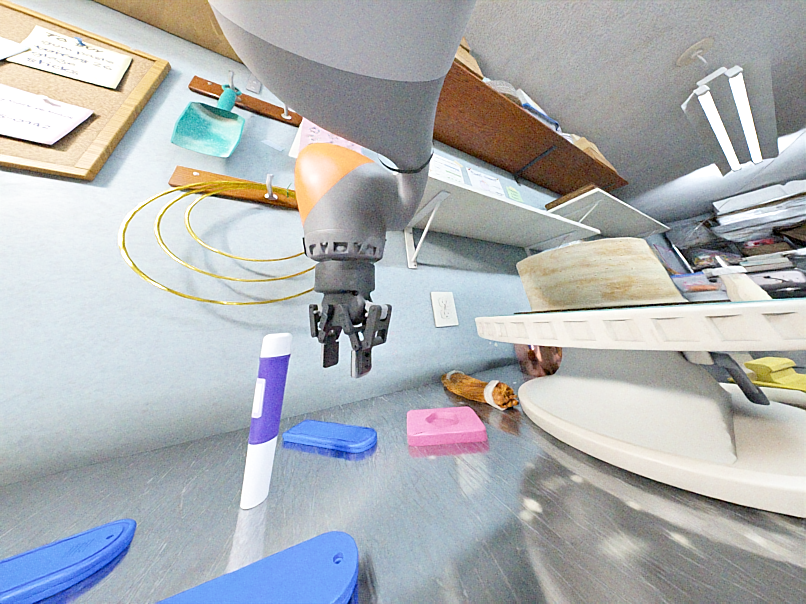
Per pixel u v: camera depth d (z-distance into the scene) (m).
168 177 0.363
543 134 0.860
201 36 0.489
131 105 0.368
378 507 0.140
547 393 0.250
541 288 0.270
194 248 0.339
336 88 0.106
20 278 0.249
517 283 0.712
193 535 0.128
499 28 0.750
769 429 0.165
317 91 0.108
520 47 0.807
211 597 0.092
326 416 0.284
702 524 0.117
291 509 0.142
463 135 0.842
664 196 1.981
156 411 0.255
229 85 0.455
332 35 0.086
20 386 0.221
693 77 0.951
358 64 0.097
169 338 0.285
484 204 0.489
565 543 0.111
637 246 0.230
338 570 0.100
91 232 0.292
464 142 0.877
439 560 0.107
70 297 0.260
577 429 0.184
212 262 0.342
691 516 0.122
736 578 0.093
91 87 0.356
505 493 0.145
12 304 0.239
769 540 0.107
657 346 0.136
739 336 0.124
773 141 1.210
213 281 0.332
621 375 0.206
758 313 0.123
